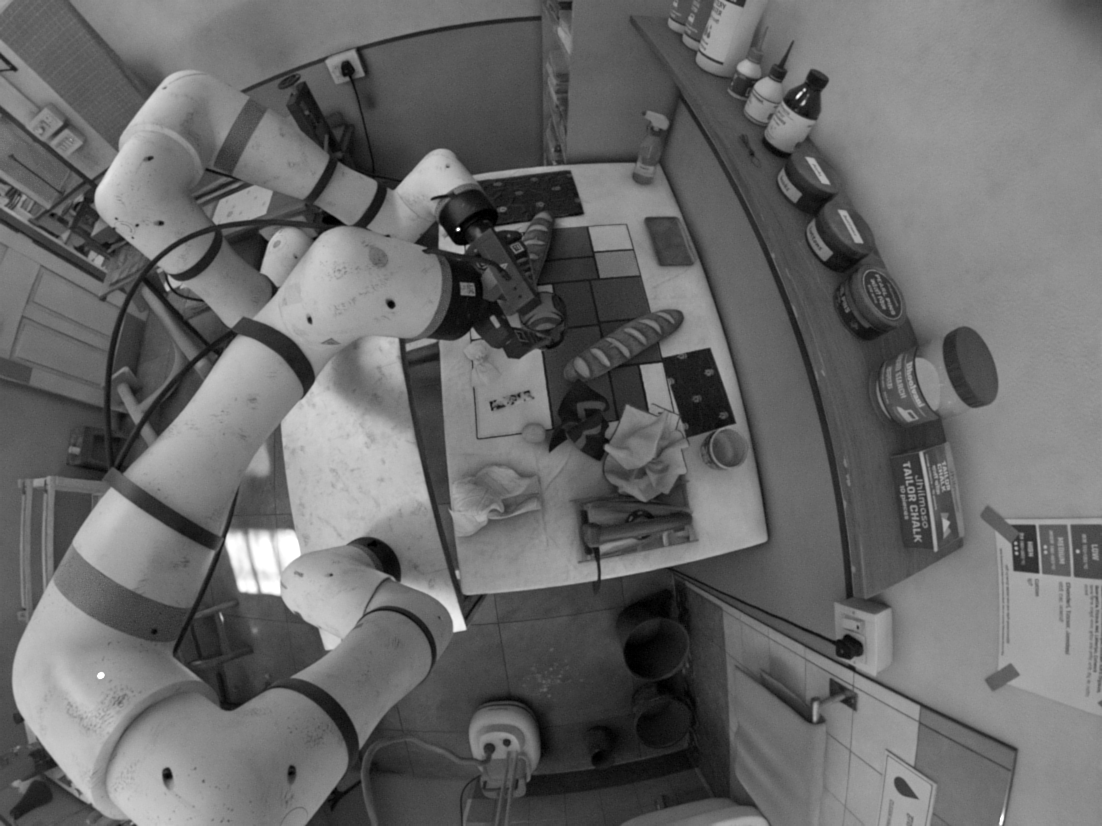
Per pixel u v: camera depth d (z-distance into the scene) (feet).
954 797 0.580
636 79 2.383
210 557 0.799
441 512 5.079
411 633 1.342
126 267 3.012
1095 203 0.313
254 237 4.678
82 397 4.245
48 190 3.694
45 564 2.502
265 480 5.169
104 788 0.244
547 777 3.947
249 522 4.994
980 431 0.838
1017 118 0.436
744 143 1.307
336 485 2.488
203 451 0.798
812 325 1.106
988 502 0.798
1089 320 0.408
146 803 0.259
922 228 0.949
